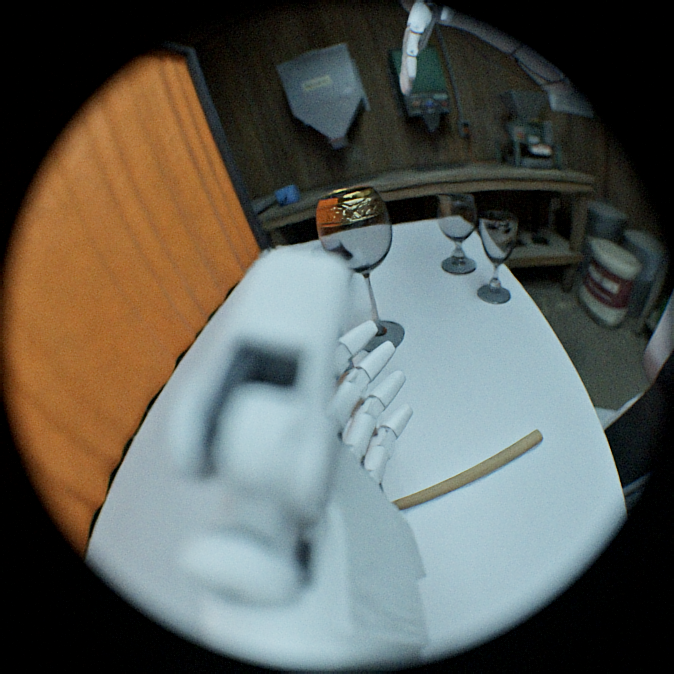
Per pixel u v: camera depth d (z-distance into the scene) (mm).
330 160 1504
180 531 214
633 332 831
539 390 242
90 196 285
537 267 1583
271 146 1456
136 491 266
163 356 477
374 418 141
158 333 487
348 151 1445
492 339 328
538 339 297
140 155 381
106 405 322
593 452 157
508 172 897
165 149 461
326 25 783
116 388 356
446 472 216
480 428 239
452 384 295
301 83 940
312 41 880
